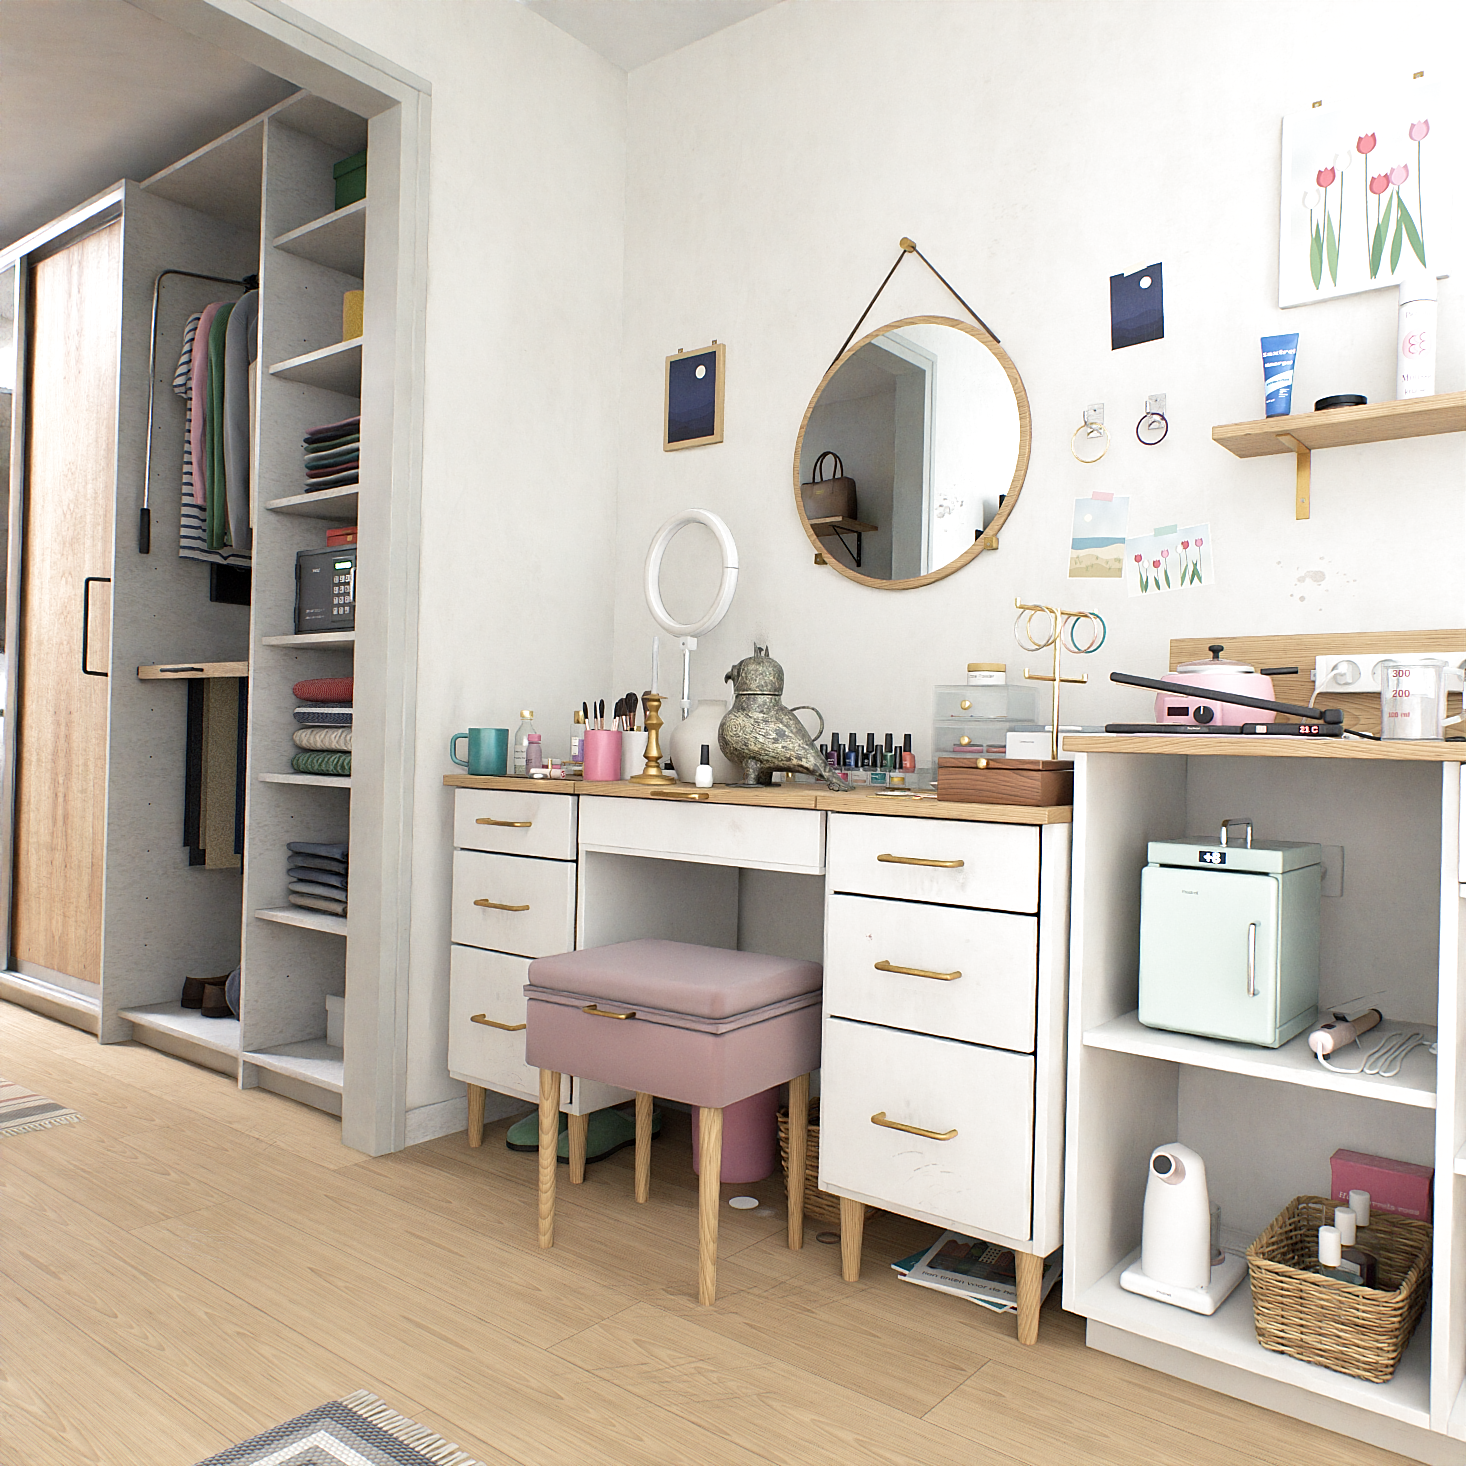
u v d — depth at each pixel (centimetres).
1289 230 193.9
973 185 231.4
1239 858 162.3
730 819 199.1
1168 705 178.2
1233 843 170.9
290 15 219.8
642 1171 218.2
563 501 276.0
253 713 281.9
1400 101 184.2
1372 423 176.4
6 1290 178.4
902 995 177.8
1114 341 213.2
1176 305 206.6
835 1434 146.4
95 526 337.6
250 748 281.7
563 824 223.7
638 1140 218.3
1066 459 218.5
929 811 174.2
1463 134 180.3
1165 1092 194.2
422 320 243.3
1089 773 168.0
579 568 280.2
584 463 281.0
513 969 231.6
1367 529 187.4
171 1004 327.9
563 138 274.3
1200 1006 162.6
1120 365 212.6
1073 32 219.3
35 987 345.0
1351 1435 148.4
